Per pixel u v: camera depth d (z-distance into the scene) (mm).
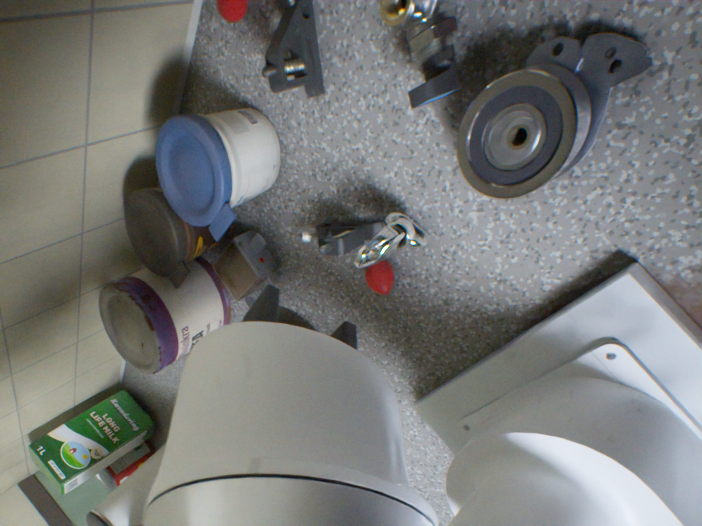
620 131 250
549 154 251
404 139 326
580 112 235
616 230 273
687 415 278
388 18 251
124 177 479
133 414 848
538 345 320
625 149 253
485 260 331
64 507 966
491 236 320
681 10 216
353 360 136
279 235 447
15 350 587
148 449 932
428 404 408
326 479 98
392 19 250
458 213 327
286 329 135
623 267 279
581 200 277
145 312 487
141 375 818
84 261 542
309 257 436
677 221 253
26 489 953
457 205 325
